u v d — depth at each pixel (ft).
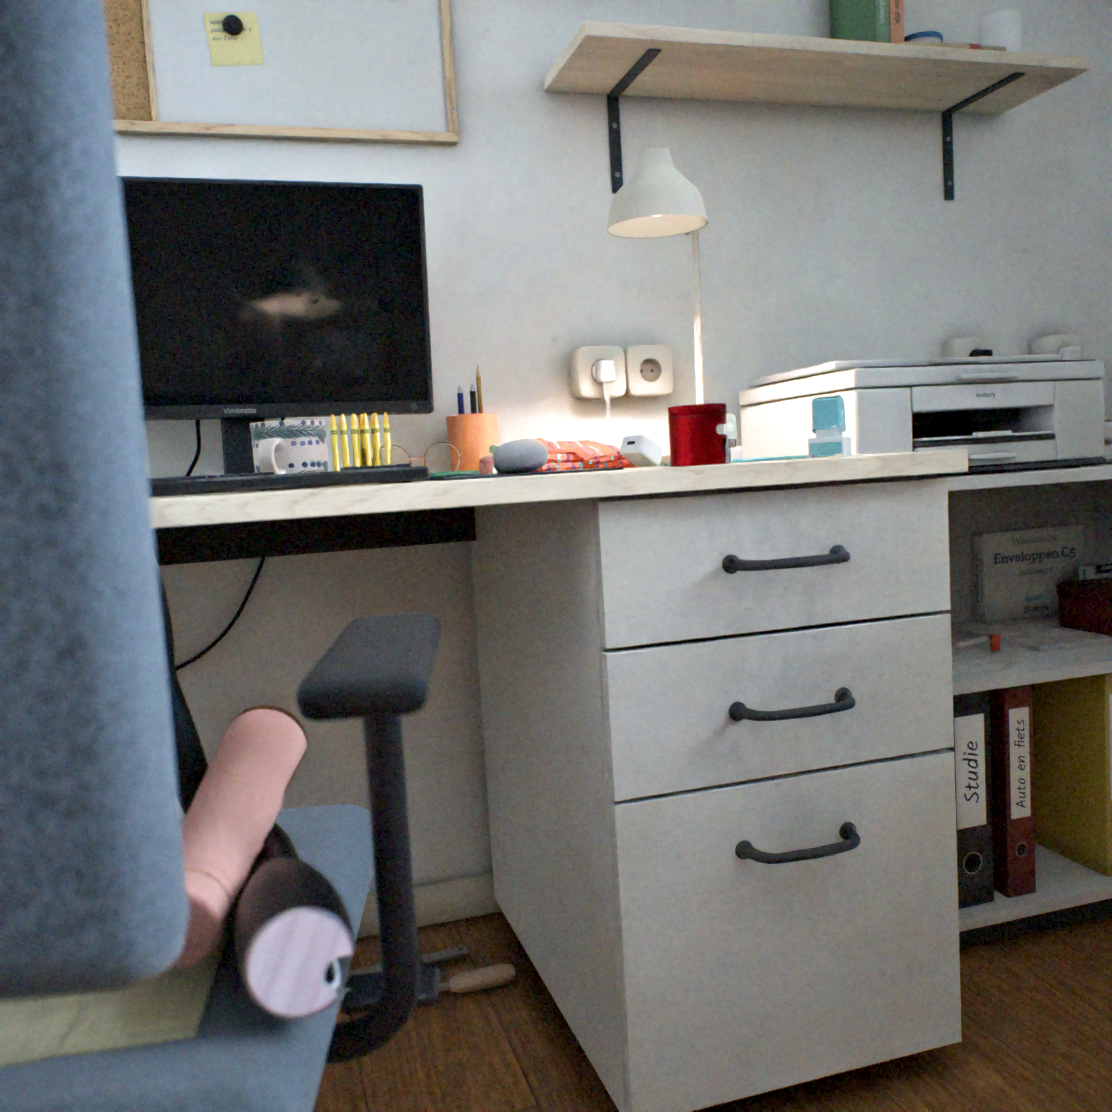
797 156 5.912
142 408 4.533
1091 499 6.540
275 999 1.667
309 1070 1.704
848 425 4.653
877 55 5.223
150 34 4.834
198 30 4.904
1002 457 4.778
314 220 4.647
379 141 5.202
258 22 4.980
